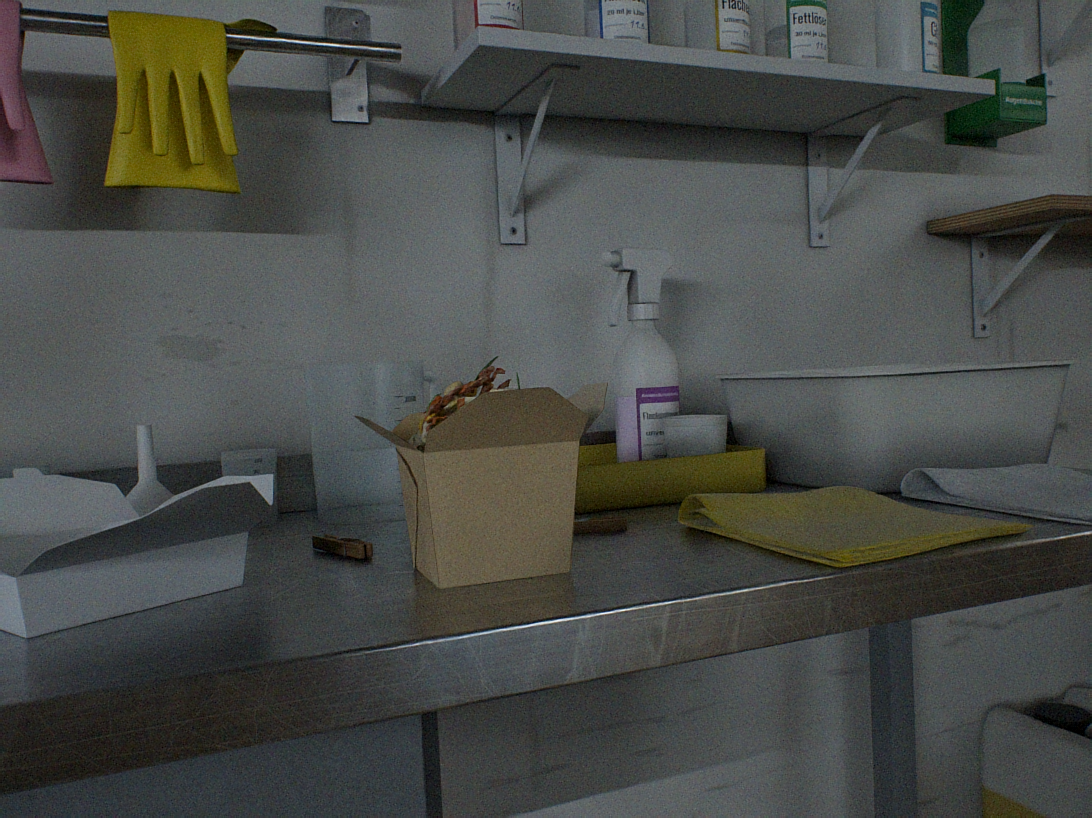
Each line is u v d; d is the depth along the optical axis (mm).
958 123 1288
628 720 1129
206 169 834
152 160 815
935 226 1280
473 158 1036
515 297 1059
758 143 1184
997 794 1253
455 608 529
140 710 421
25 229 867
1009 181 1357
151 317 911
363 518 865
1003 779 1241
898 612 594
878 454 870
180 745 427
